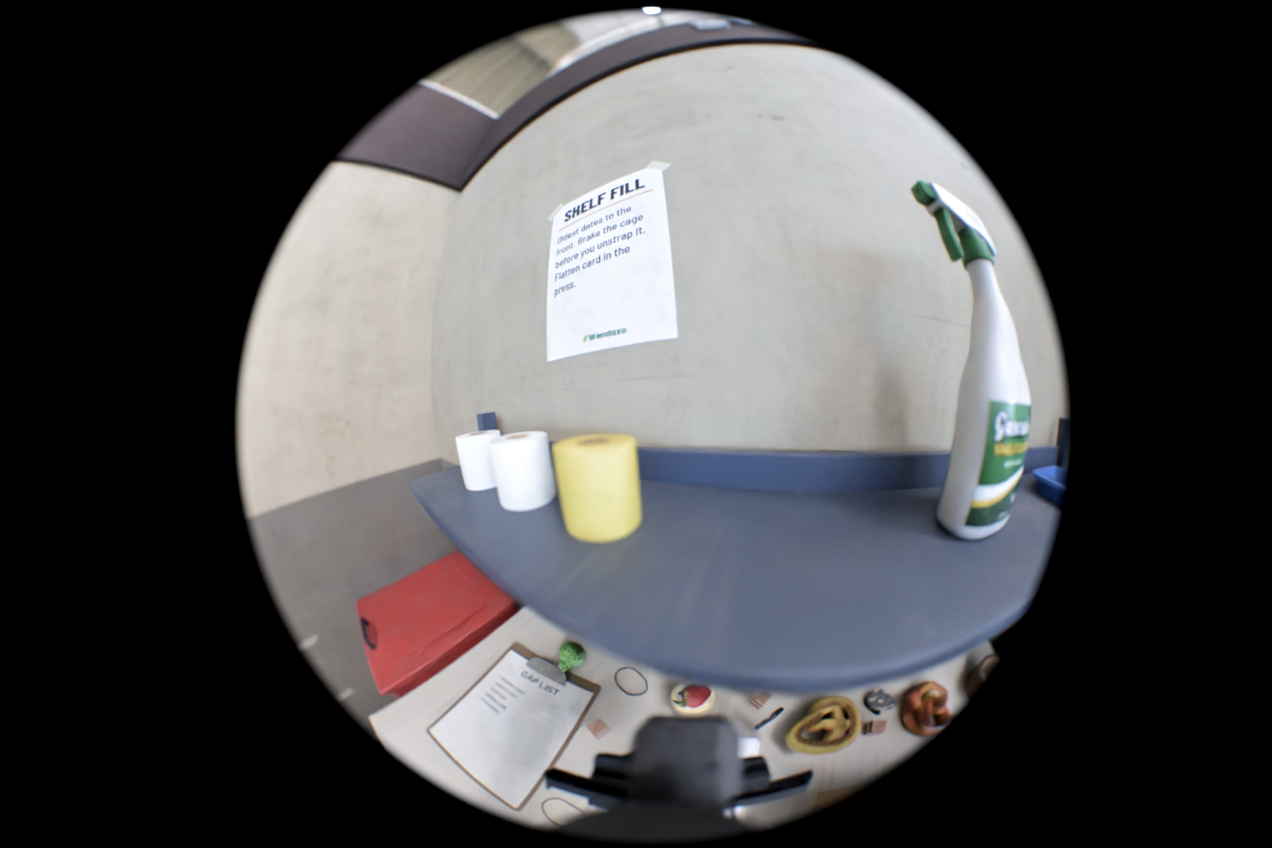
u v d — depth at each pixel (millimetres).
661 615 86
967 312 83
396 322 437
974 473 51
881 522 114
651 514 184
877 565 79
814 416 203
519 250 328
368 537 332
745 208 182
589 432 317
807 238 165
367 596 232
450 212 471
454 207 475
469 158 374
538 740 112
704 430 253
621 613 87
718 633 72
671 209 215
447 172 333
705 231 208
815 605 73
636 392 278
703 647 66
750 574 105
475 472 224
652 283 245
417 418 566
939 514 80
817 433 204
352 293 241
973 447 54
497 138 304
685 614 85
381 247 275
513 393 377
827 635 55
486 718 118
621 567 121
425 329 554
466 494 213
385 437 447
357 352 319
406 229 334
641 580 110
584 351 298
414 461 551
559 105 218
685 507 192
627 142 205
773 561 112
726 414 240
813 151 114
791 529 139
